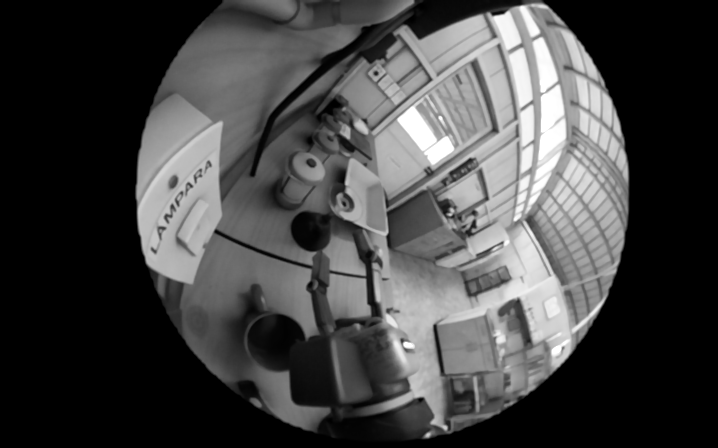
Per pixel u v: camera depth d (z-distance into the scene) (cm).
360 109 113.8
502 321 119.5
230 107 8.1
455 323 140.0
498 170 184.4
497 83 94.7
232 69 5.2
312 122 56.3
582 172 123.4
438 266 297.1
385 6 5.7
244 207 21.0
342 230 39.8
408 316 142.4
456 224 185.9
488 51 73.5
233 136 11.7
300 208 32.4
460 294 314.6
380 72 89.0
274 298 17.2
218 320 7.7
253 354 6.5
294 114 60.8
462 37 68.6
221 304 9.7
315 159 27.6
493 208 270.2
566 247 184.9
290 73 15.1
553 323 62.0
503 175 193.9
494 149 155.1
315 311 7.1
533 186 239.5
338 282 29.3
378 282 8.1
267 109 16.9
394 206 211.7
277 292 18.3
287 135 40.3
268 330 12.8
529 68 72.7
